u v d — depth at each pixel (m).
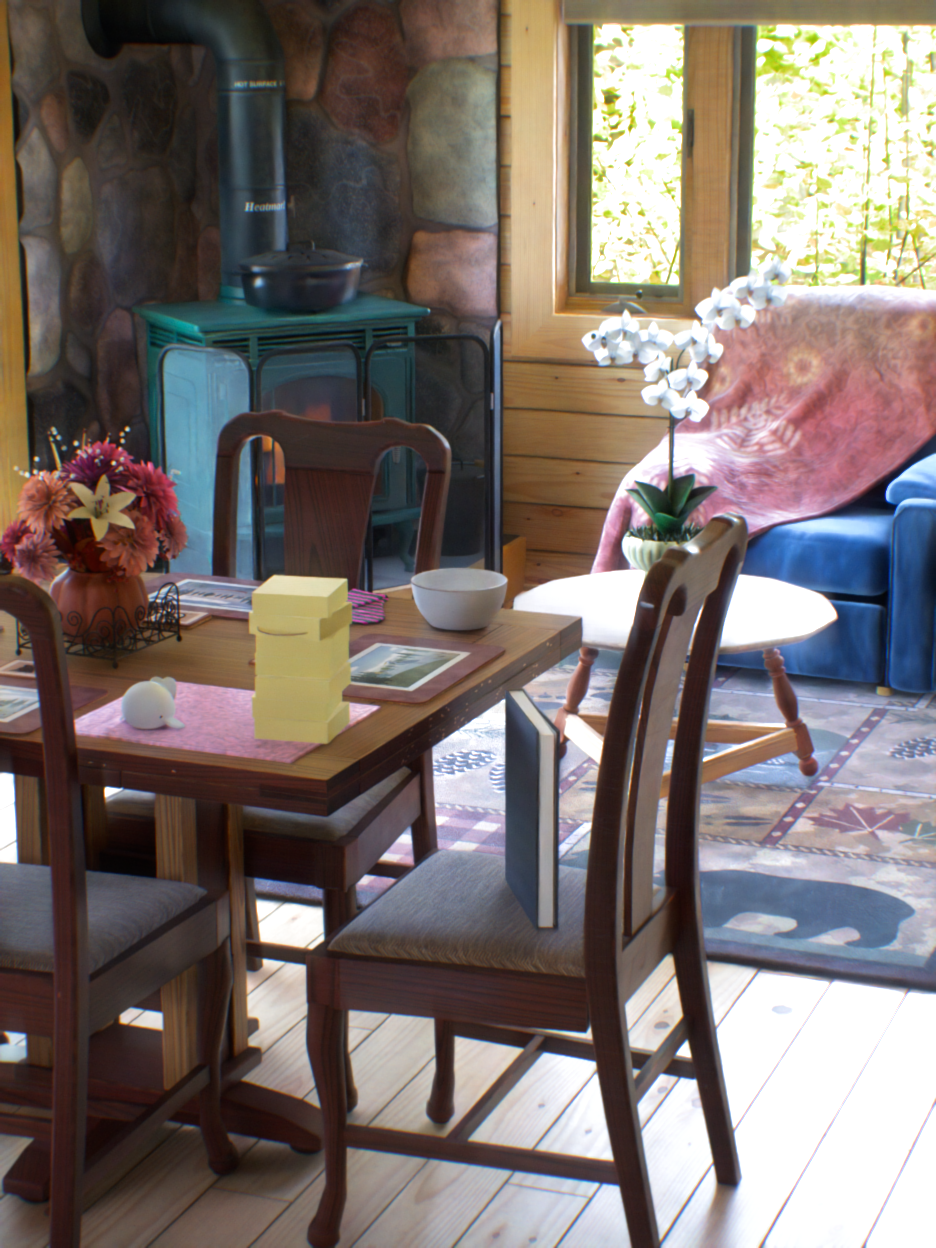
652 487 5.434
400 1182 3.841
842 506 6.415
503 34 7.098
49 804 3.319
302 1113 3.941
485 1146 3.543
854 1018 4.432
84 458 3.854
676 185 7.125
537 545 7.417
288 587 3.387
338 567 4.325
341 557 4.322
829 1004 4.491
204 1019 3.790
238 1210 3.758
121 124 7.102
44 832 3.910
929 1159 3.913
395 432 4.273
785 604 5.539
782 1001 4.504
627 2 6.954
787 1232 3.689
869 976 4.586
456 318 7.322
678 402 5.410
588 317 7.179
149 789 3.366
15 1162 3.797
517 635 3.951
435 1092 4.009
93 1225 3.715
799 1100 4.114
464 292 7.273
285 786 3.282
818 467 6.516
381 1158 3.918
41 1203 3.782
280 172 6.835
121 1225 3.715
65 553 3.814
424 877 3.754
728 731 5.714
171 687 3.533
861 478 6.465
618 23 6.977
